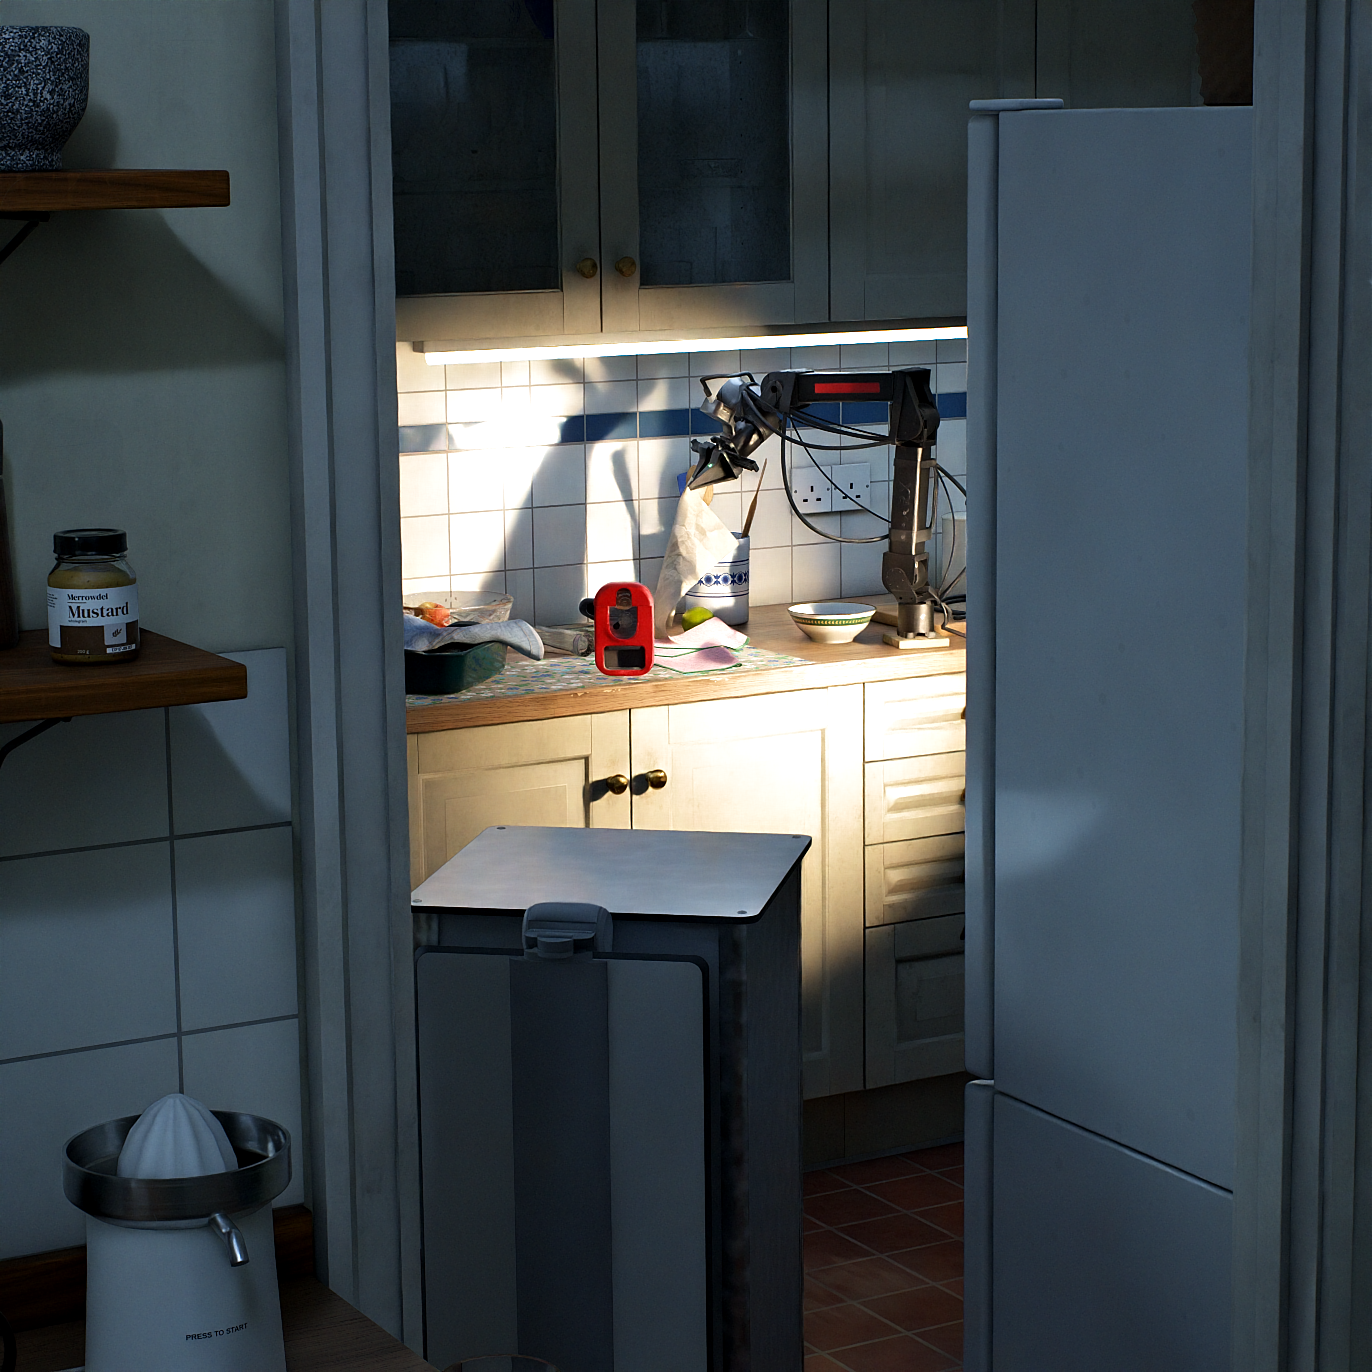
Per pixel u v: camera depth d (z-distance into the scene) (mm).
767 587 5971
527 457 5683
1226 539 3271
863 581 6076
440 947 3751
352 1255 2514
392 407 2443
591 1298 3767
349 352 2417
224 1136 2208
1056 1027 3610
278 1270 2488
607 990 3713
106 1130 2259
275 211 2388
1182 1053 3415
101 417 2344
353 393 2423
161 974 2422
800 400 5510
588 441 5738
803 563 6003
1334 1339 3071
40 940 2370
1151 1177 3483
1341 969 3009
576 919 3732
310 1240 2498
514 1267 3795
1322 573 2965
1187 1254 3440
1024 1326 3722
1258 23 2971
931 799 5522
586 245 5329
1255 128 2997
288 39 2347
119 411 2350
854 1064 5517
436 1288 3818
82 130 2306
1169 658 3370
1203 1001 3375
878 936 5504
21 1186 2390
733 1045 3796
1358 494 2935
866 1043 5524
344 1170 2499
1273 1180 3089
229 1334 2178
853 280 5599
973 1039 3757
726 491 5898
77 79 2129
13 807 2345
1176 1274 3460
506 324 5277
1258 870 3085
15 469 2317
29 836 2354
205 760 2415
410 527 5589
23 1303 2386
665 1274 3760
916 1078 5588
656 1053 3716
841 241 5576
